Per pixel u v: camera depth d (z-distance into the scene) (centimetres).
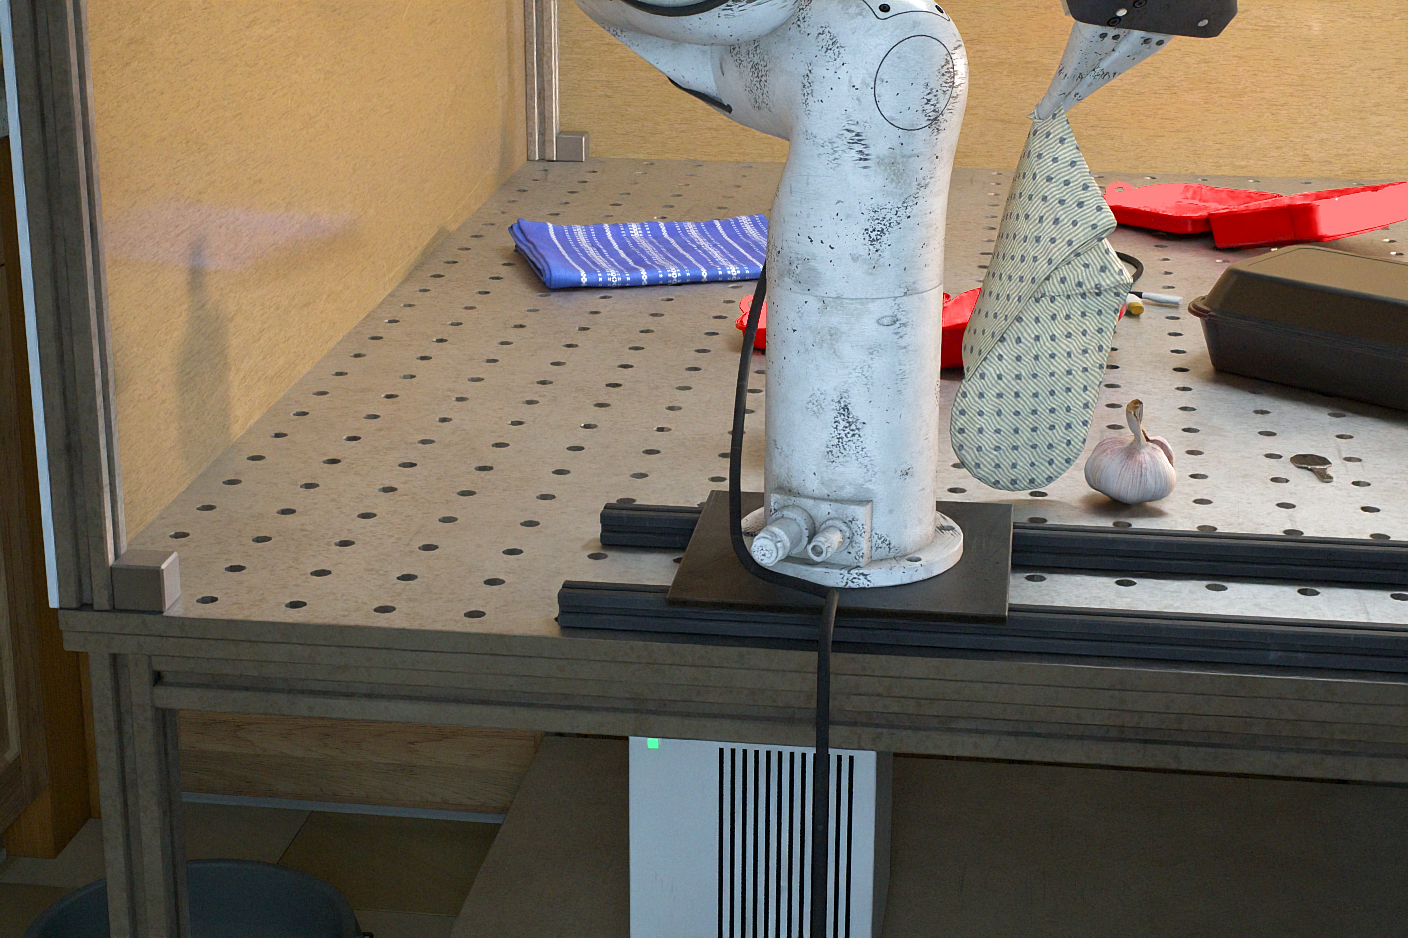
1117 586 140.9
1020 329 151.2
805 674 132.3
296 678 137.7
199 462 159.3
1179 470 160.7
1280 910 237.2
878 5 125.6
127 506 146.9
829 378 131.4
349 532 149.2
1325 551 141.1
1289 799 260.0
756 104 132.2
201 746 301.4
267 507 153.5
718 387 178.5
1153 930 233.4
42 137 129.2
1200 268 212.9
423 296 203.3
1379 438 167.3
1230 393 177.3
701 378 180.7
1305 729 130.4
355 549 146.4
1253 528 150.2
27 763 286.1
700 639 133.2
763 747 210.8
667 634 133.9
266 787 309.2
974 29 249.3
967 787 262.5
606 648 133.3
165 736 142.5
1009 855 247.8
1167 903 238.5
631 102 256.4
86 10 129.4
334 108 186.1
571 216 231.9
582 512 152.7
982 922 234.8
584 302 201.5
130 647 137.4
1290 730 130.6
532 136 255.9
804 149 127.8
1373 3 243.3
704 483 158.0
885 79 125.3
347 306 192.0
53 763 294.4
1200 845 250.0
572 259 210.6
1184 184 236.9
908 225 129.2
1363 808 258.1
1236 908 237.6
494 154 241.3
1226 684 129.1
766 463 136.7
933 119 127.6
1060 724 133.1
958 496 155.7
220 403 162.9
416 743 296.9
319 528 149.9
